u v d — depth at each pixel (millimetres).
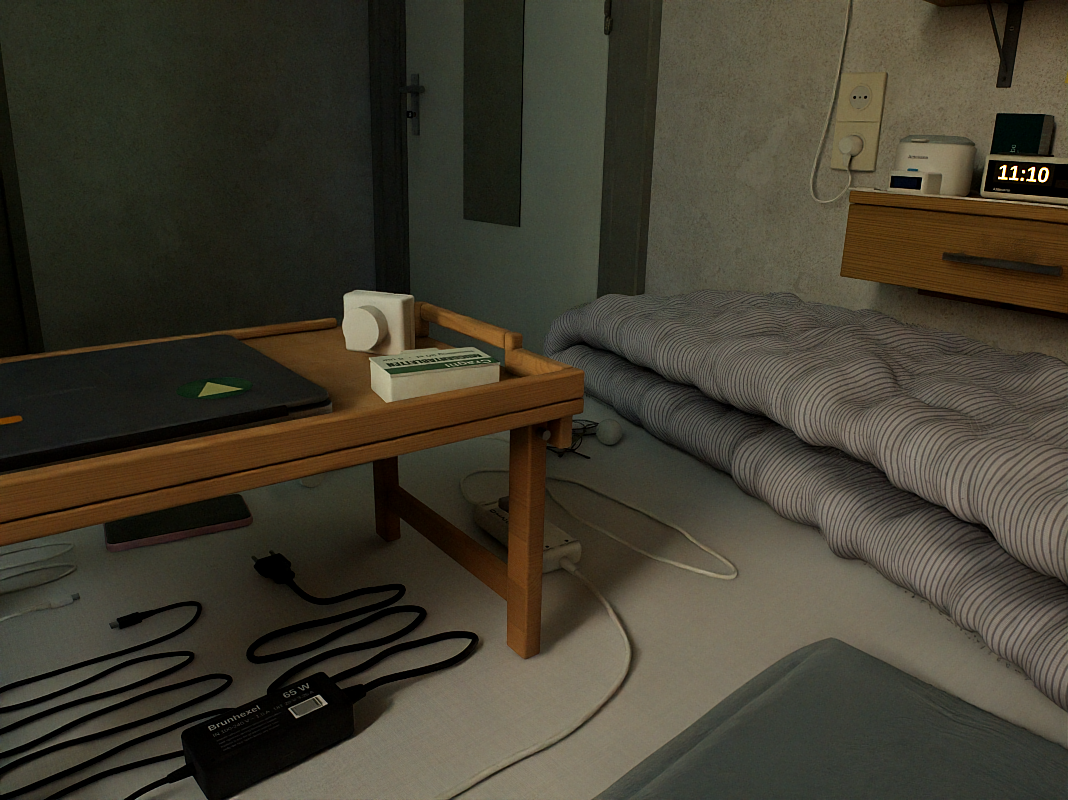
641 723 591
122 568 778
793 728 552
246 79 2348
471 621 715
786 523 917
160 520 856
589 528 895
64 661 633
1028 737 549
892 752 532
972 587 664
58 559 788
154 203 2272
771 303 1360
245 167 2417
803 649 649
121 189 2205
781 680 601
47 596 722
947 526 724
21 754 532
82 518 393
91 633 672
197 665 638
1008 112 1201
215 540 839
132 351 619
